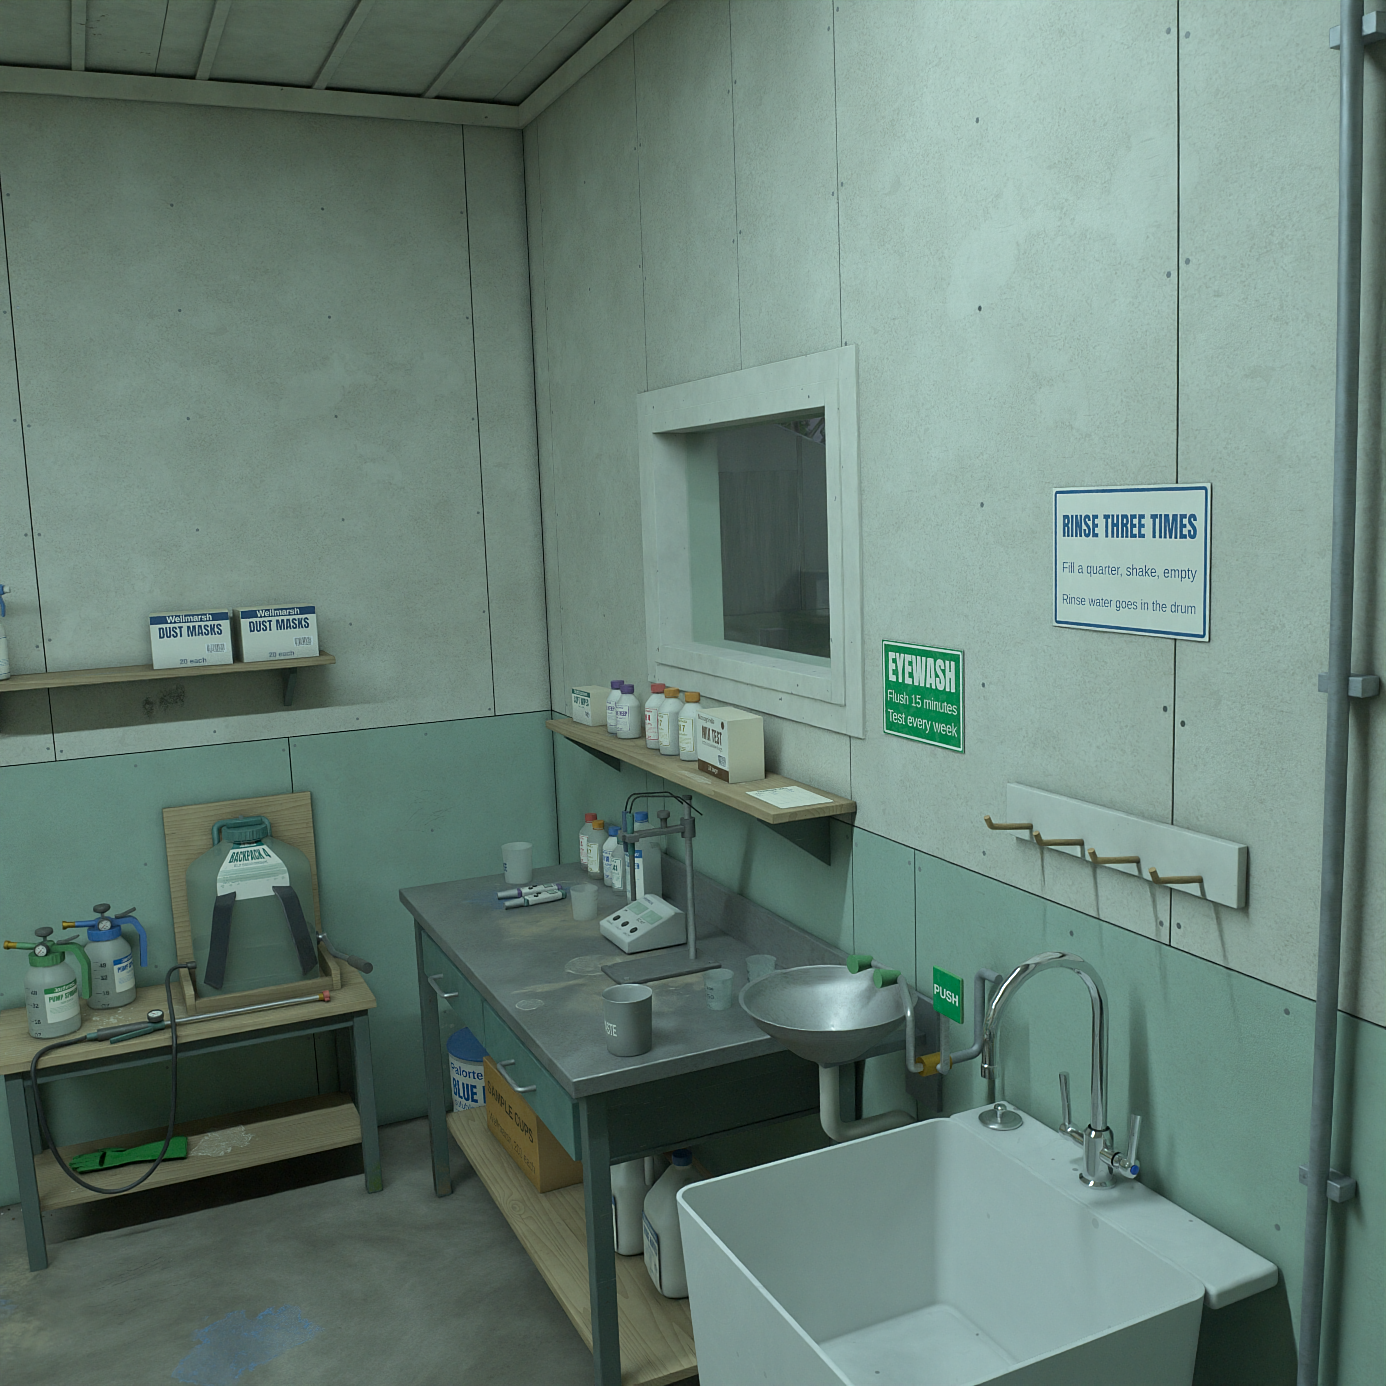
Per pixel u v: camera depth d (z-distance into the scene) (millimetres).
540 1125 3134
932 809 2279
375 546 3820
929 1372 1951
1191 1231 1742
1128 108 1714
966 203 2038
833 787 2579
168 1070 3738
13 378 3377
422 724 3937
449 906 3327
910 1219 2082
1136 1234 1741
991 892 2148
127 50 3250
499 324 3898
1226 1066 1717
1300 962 1593
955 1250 2093
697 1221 1821
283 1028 3472
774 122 2543
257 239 3589
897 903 2408
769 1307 1634
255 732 3737
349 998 3547
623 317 3305
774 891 2848
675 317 3030
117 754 3594
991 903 2150
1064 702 1944
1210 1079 1745
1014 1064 2132
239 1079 3826
